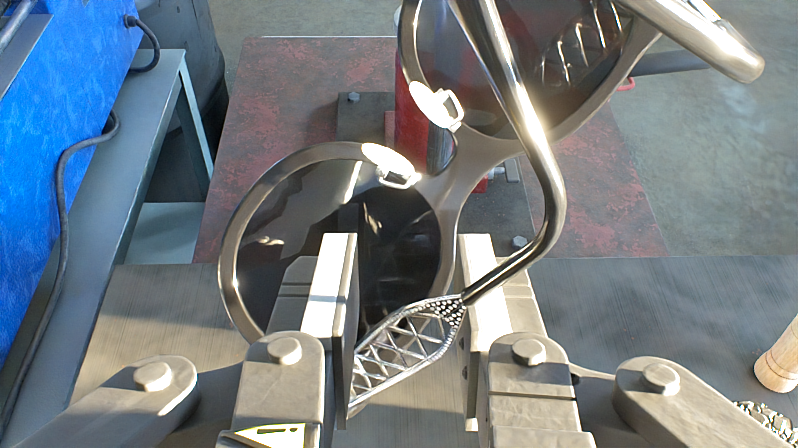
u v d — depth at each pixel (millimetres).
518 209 849
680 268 578
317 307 113
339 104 989
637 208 877
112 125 1000
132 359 505
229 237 156
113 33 1002
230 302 157
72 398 482
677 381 92
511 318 117
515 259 97
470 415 115
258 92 1031
